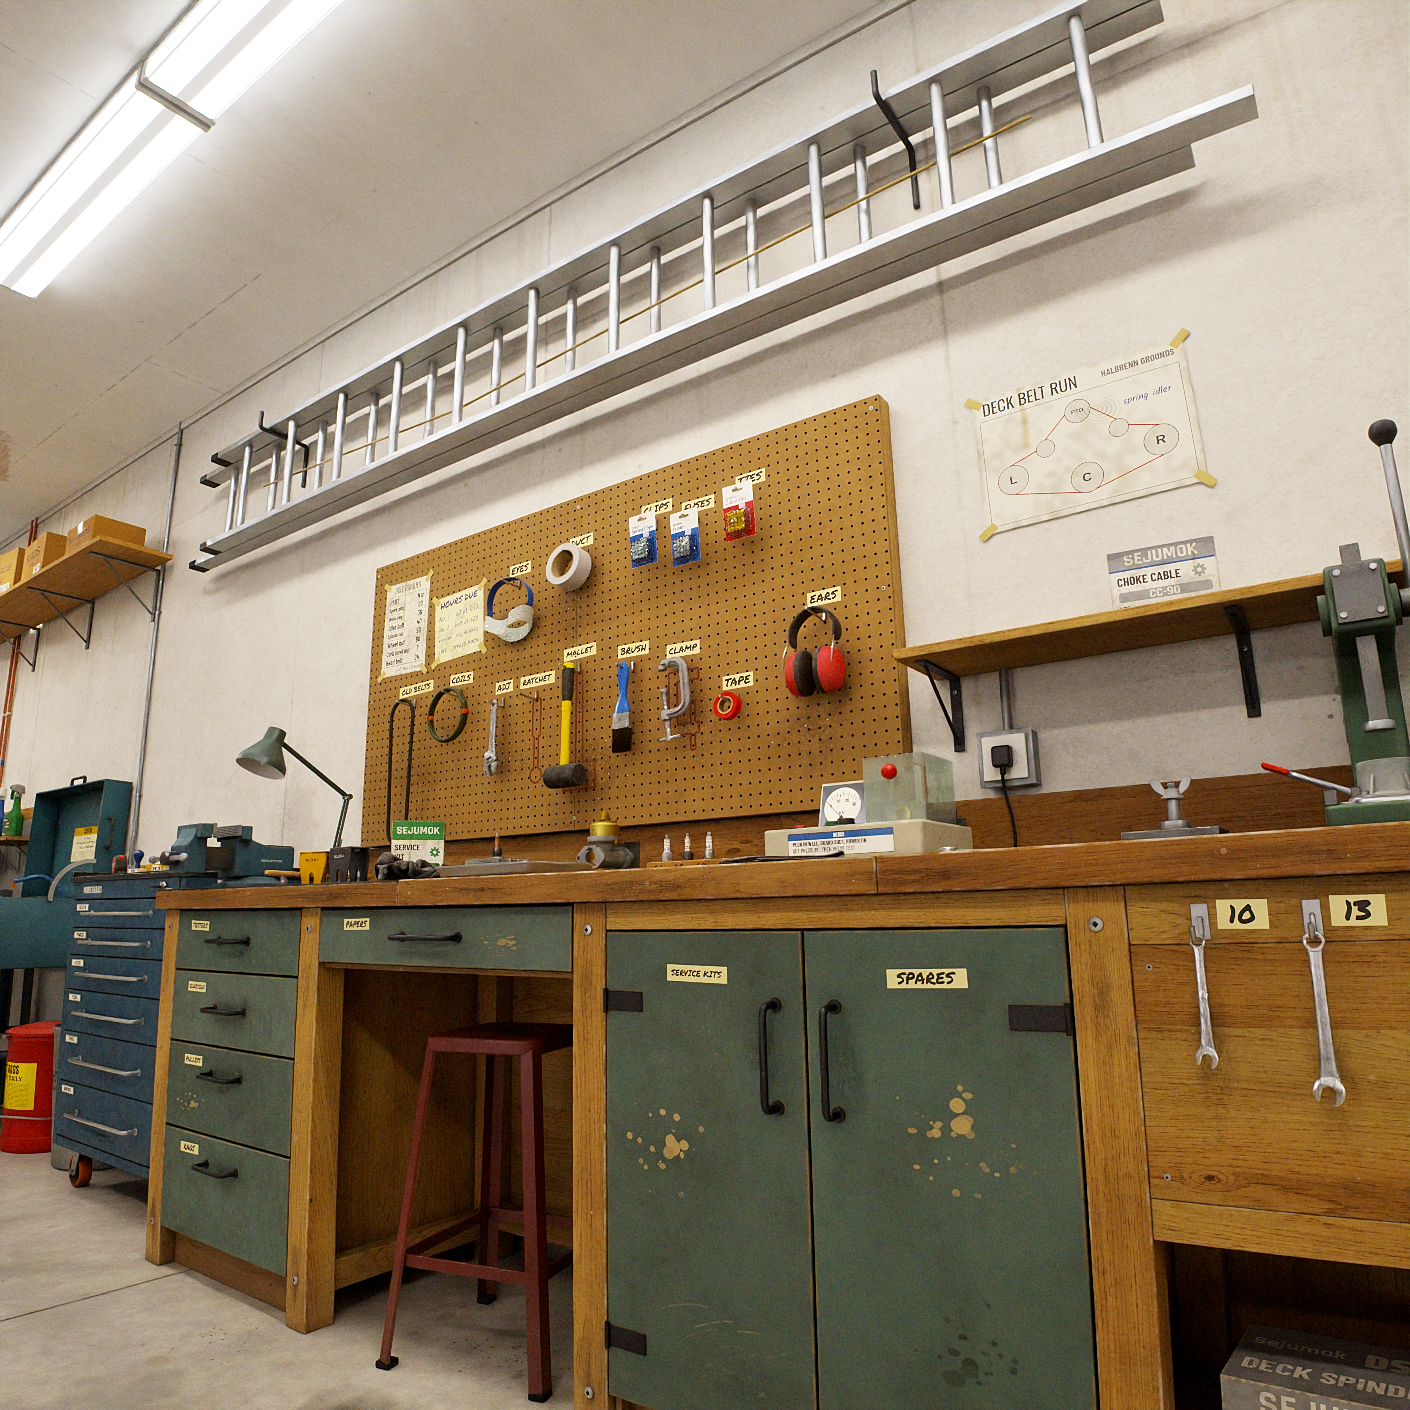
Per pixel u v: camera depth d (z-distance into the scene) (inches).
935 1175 45.48
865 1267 46.64
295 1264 72.38
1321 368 62.93
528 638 100.70
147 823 148.69
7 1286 77.60
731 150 98.63
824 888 50.47
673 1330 52.24
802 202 91.84
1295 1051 37.94
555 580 95.38
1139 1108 40.87
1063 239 75.44
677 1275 52.70
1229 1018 39.56
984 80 77.82
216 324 138.17
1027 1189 42.94
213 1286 79.76
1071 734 68.95
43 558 162.59
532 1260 63.71
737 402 92.33
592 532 97.77
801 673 76.35
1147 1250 39.64
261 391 150.31
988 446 76.23
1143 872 41.57
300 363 144.33
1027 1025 44.16
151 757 151.47
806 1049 50.78
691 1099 54.14
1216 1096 39.32
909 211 84.47
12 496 191.78
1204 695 64.15
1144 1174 40.27
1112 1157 41.13
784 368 89.70
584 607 96.67
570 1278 82.73
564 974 62.14
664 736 87.96
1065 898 44.28
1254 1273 54.87
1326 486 61.70
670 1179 54.04
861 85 90.05
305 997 76.83
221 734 139.20
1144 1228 39.87
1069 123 76.71
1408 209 61.05
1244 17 69.44
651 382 99.54
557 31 92.42
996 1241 43.30
